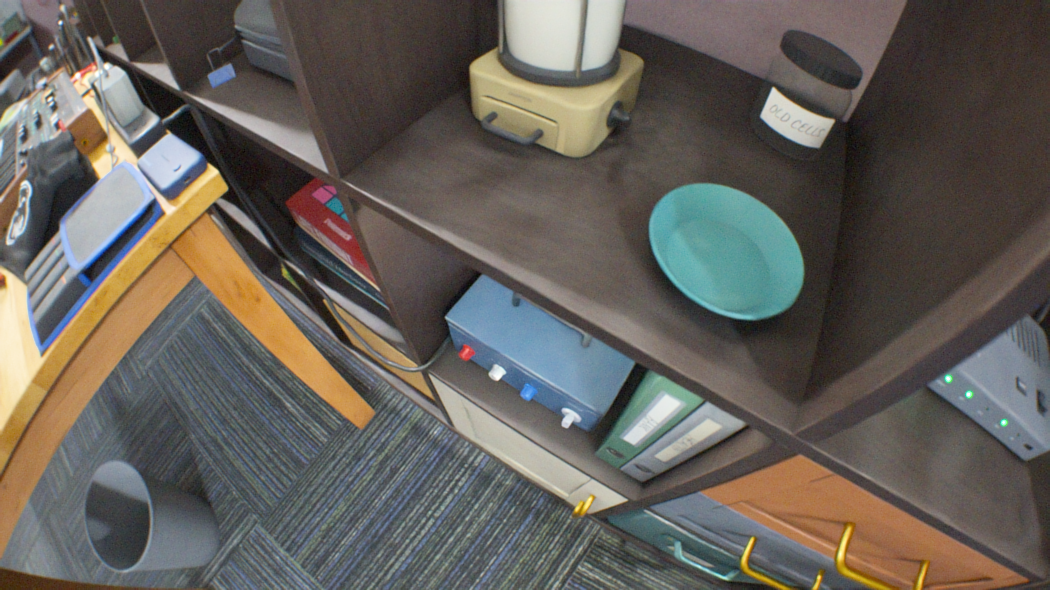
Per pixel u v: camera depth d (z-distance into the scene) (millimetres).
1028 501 147
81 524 662
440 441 913
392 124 314
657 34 484
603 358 505
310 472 854
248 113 356
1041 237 63
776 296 236
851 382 164
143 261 297
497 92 298
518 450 689
